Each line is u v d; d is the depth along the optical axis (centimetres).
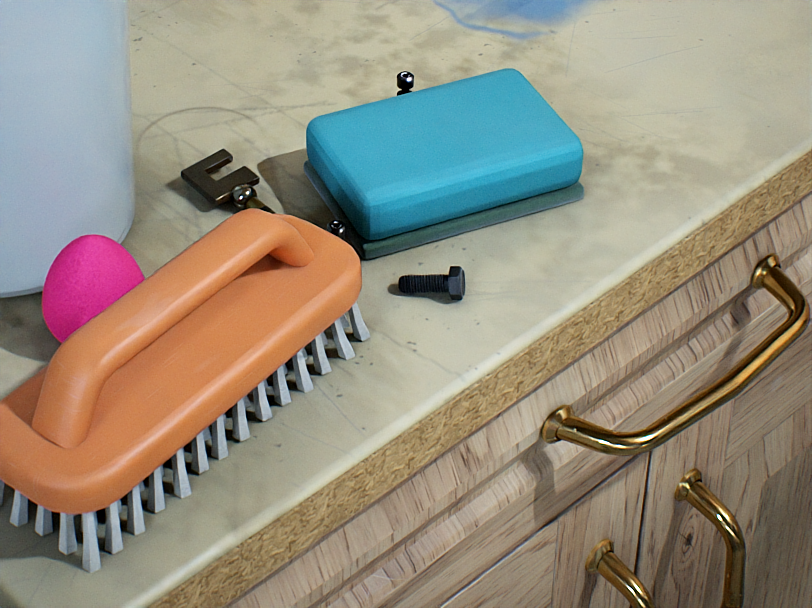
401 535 85.4
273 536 72.9
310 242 78.6
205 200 88.0
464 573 91.0
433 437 78.0
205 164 88.5
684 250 86.1
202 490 73.6
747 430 107.2
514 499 91.3
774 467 113.1
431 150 85.2
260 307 75.5
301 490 73.6
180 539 71.6
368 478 75.9
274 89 95.0
